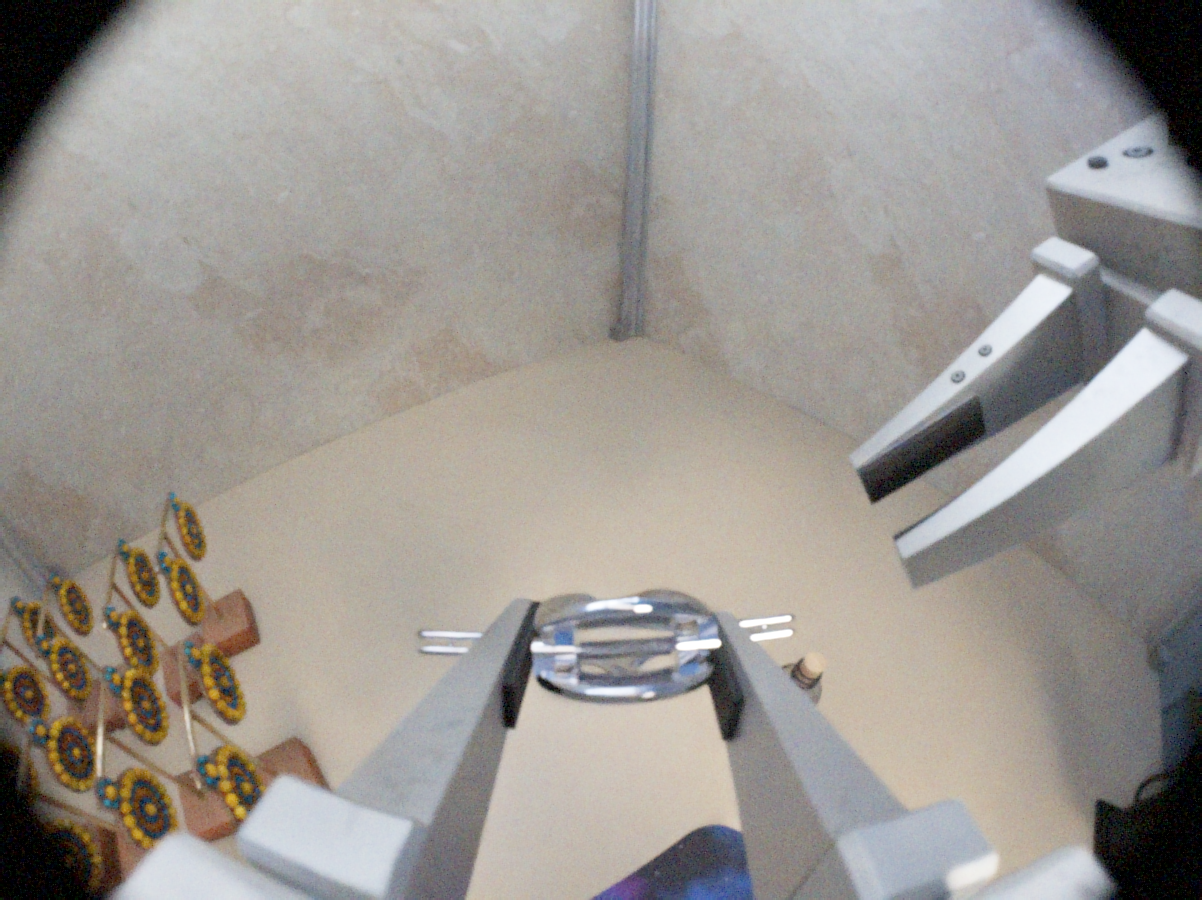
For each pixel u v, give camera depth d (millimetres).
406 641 368
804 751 50
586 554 458
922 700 314
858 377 594
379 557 441
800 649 370
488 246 623
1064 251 58
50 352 242
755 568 446
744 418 667
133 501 396
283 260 435
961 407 76
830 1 330
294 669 328
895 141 396
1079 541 378
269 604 377
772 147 528
